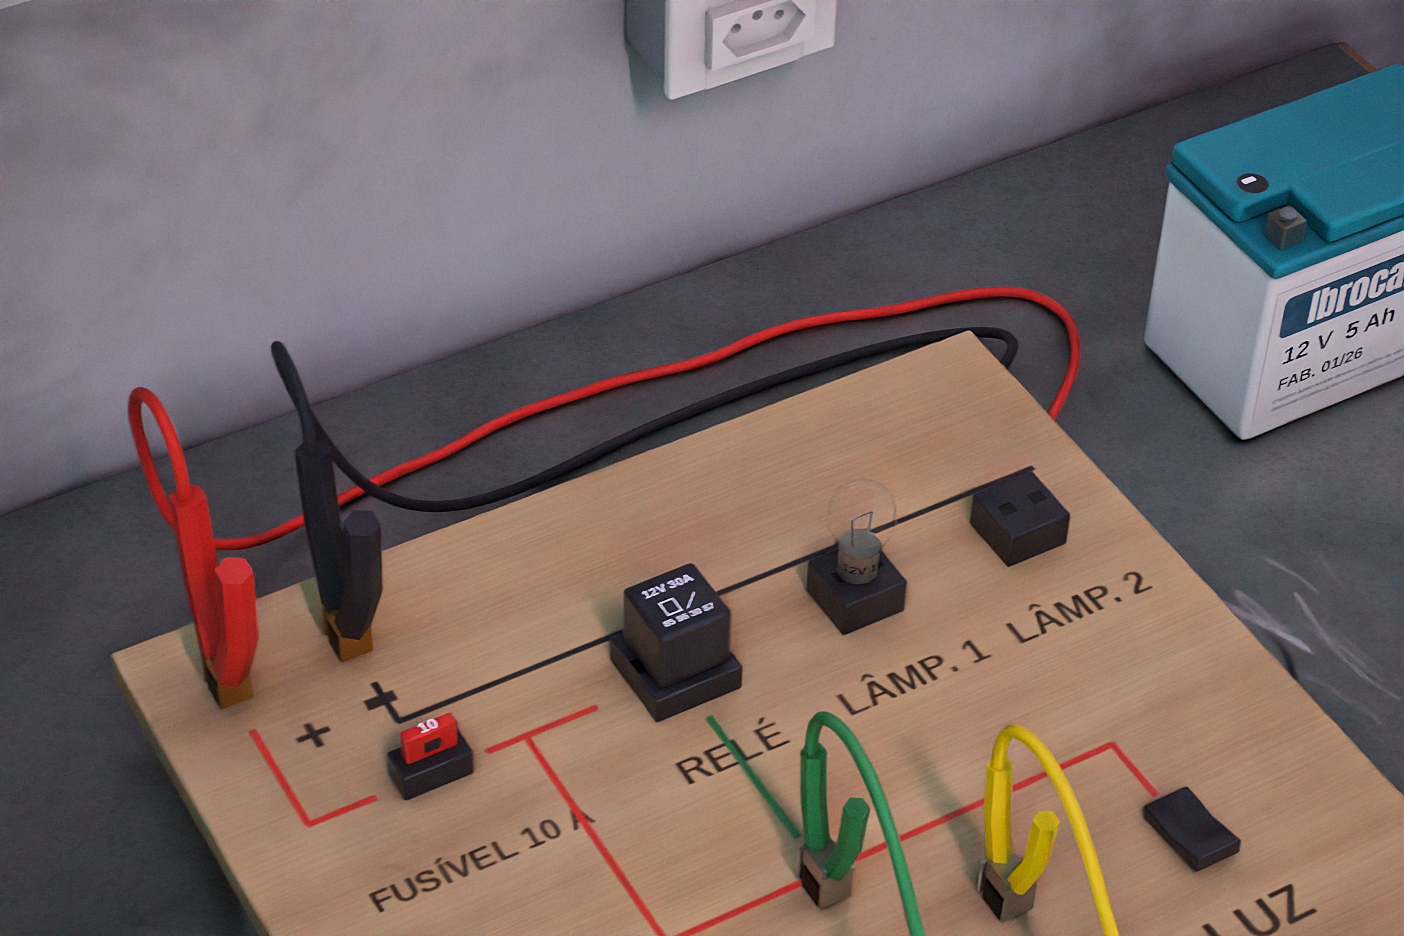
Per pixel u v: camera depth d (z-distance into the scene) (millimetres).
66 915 1026
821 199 1296
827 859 972
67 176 1084
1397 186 1153
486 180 1190
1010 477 1128
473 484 1177
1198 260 1181
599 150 1210
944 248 1283
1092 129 1344
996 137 1328
